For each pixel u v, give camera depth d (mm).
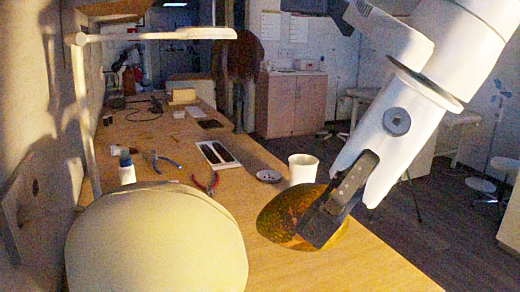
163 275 243
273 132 4141
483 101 3028
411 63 167
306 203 297
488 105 2979
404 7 3815
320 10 237
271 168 1021
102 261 239
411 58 165
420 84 202
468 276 1730
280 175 945
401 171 218
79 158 893
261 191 870
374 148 220
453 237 2132
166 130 1394
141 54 2964
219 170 996
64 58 765
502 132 2867
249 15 3908
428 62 195
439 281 1712
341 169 239
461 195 2761
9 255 312
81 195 807
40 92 533
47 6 593
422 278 541
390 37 172
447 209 2520
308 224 271
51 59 630
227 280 279
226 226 294
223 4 4811
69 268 255
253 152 1155
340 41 4576
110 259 239
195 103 1951
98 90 1684
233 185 900
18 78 413
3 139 344
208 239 270
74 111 886
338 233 295
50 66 620
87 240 250
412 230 2237
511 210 1867
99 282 238
